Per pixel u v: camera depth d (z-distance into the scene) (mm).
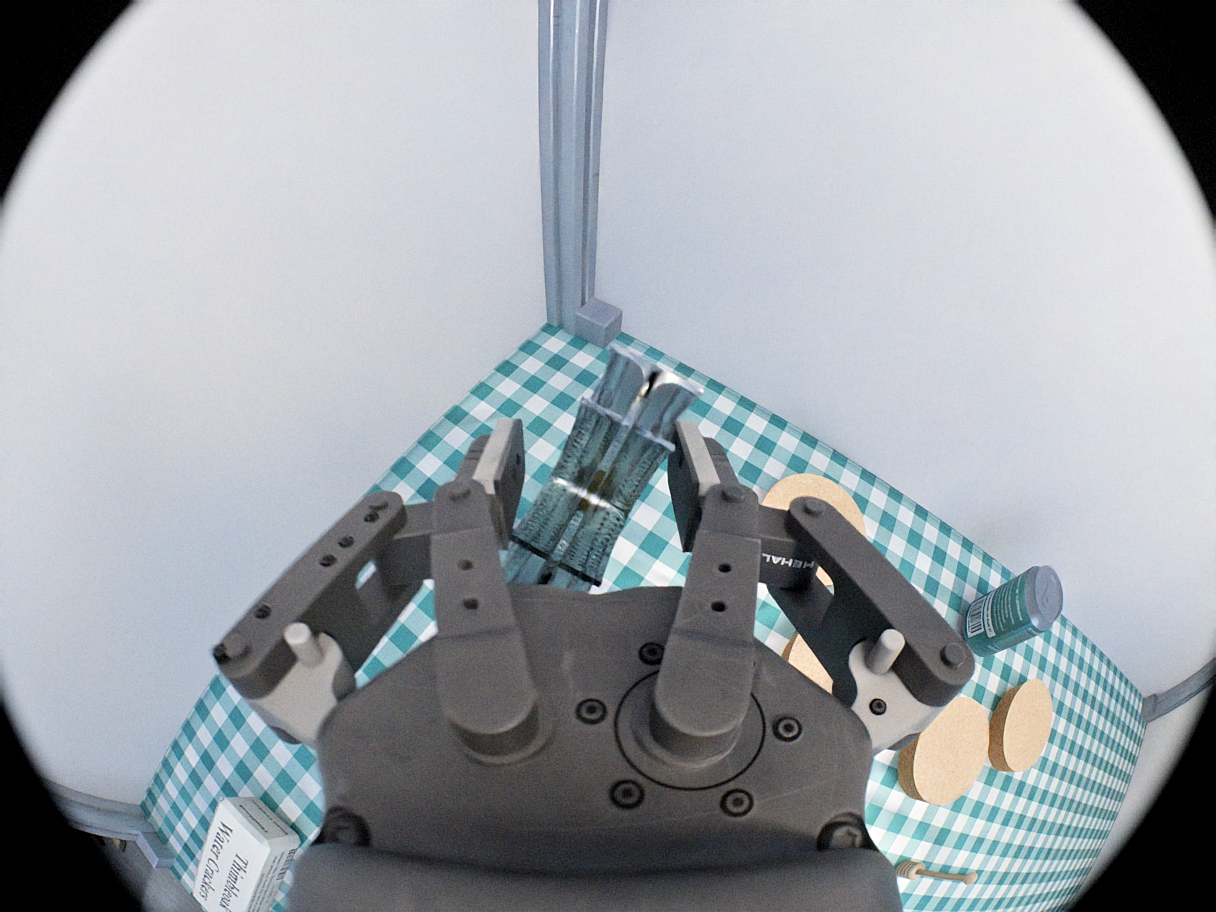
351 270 273
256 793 234
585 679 63
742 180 315
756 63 230
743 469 442
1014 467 311
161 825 155
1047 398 248
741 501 101
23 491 77
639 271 453
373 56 174
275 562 331
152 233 125
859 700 62
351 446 363
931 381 329
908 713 57
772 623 361
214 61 90
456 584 70
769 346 423
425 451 437
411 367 383
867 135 225
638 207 394
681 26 232
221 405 226
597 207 418
